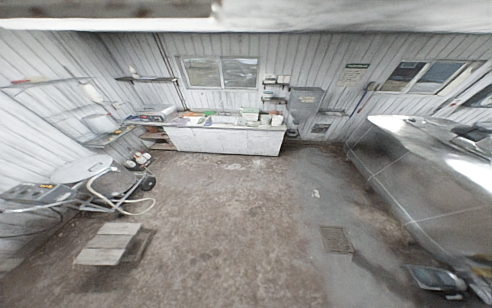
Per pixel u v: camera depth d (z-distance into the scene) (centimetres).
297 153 276.4
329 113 228.8
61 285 118.3
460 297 108.8
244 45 172.4
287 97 222.7
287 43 167.6
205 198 189.7
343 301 112.4
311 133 280.2
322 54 173.7
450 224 101.4
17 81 116.1
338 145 301.8
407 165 133.0
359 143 198.3
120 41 178.7
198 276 124.0
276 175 226.5
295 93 186.5
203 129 215.8
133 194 193.8
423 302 112.3
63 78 148.8
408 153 133.1
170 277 123.2
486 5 61.9
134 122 215.7
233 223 162.5
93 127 165.0
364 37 157.7
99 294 114.2
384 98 212.1
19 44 120.4
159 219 165.5
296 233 154.3
